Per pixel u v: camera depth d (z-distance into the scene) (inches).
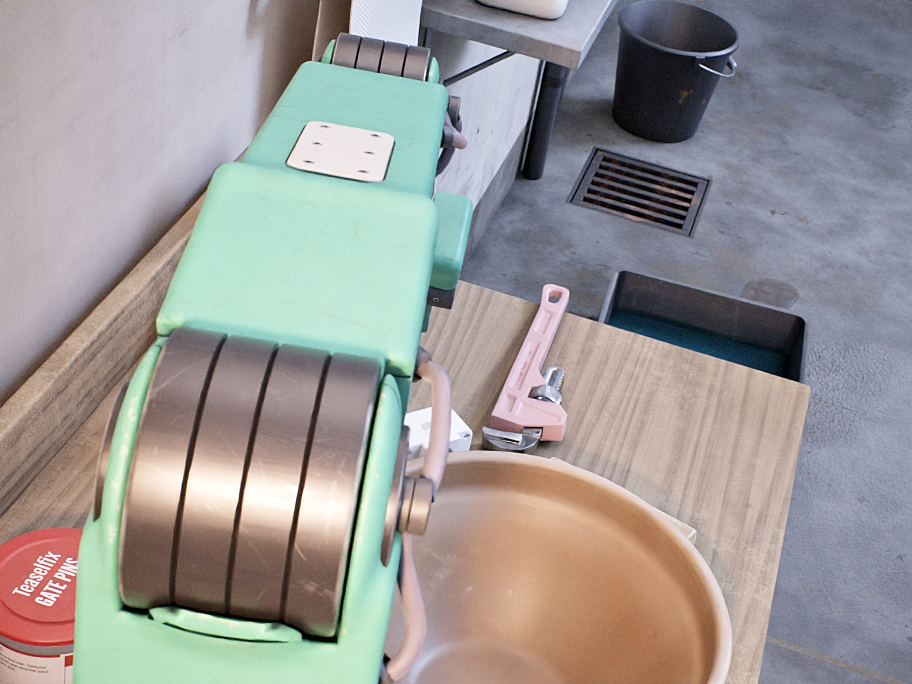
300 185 18.98
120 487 14.73
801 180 144.89
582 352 56.99
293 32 63.18
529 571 44.21
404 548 16.50
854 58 169.68
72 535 40.42
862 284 131.30
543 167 136.83
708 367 57.50
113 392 50.86
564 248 128.49
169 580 14.98
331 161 20.31
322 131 21.65
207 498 14.61
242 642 15.43
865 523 105.68
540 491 44.03
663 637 41.69
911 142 154.93
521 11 82.52
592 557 43.72
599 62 159.00
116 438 14.91
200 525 14.65
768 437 54.59
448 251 31.26
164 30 50.24
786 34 172.25
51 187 45.56
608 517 43.55
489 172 121.79
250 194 18.69
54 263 47.33
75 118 45.76
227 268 17.38
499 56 85.62
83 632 15.93
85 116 46.38
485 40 81.61
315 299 17.18
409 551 16.61
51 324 48.48
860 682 93.53
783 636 95.58
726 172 143.90
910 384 120.21
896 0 185.21
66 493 46.72
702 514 50.62
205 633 15.34
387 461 15.11
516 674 43.21
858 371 120.54
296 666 15.99
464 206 31.82
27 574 39.07
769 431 54.89
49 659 38.15
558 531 44.03
